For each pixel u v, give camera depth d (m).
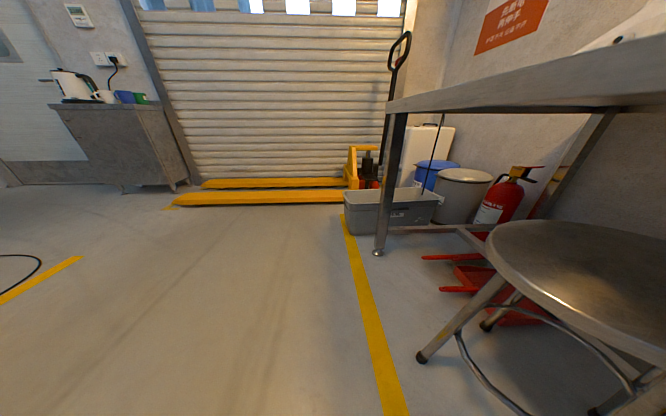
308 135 1.772
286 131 1.733
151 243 1.033
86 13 1.294
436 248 0.991
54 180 1.943
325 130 1.747
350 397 0.461
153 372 0.506
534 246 0.307
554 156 0.855
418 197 1.217
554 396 0.462
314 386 0.480
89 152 1.462
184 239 1.066
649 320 0.194
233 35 1.385
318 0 1.320
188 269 0.853
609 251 0.296
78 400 0.456
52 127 1.702
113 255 0.942
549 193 0.817
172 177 1.645
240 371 0.508
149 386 0.480
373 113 1.696
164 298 0.715
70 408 0.443
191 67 1.462
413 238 1.075
